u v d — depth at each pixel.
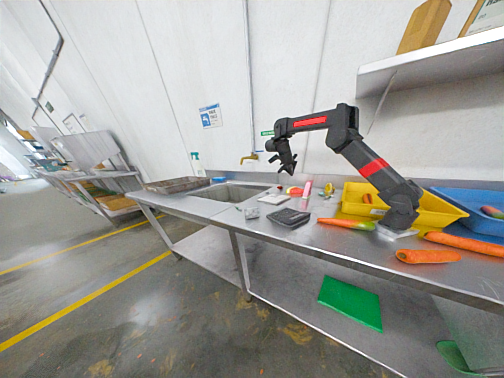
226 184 1.135
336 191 0.768
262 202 0.647
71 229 2.074
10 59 2.152
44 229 2.107
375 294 0.765
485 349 0.311
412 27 0.382
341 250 0.321
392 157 0.633
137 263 1.360
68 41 1.272
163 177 1.826
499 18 0.296
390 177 0.331
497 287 0.225
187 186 0.920
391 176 0.329
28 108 3.202
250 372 0.658
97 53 1.177
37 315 0.938
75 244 1.704
